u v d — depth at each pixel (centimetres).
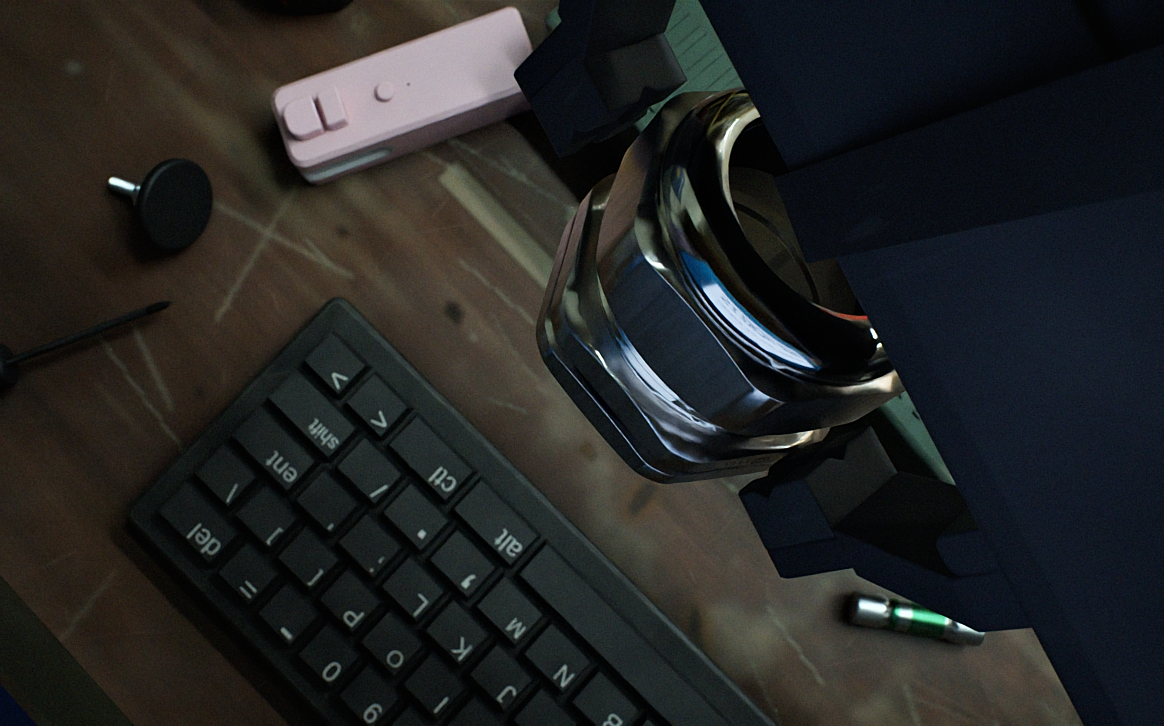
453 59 45.4
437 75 45.3
